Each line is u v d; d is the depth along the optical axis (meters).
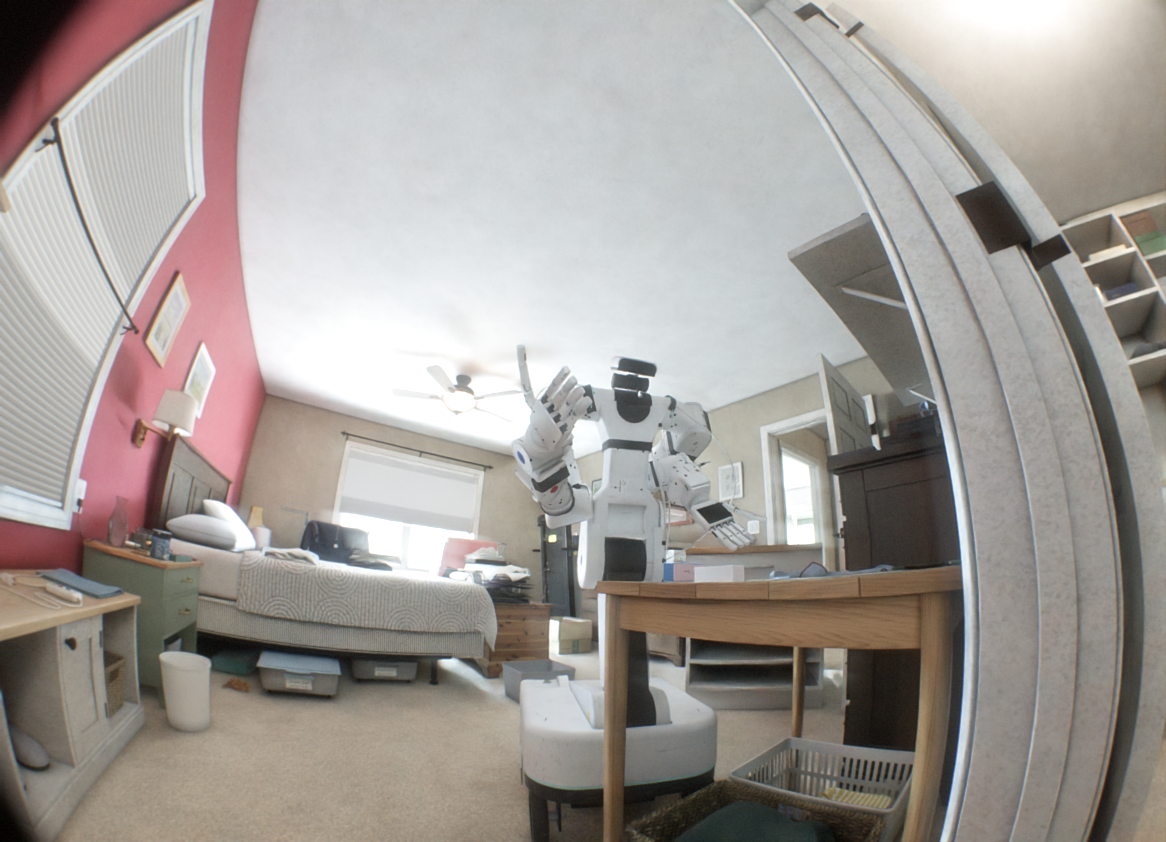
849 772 0.934
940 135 0.310
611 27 0.924
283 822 0.507
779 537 3.303
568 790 0.735
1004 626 0.220
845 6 0.721
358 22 0.716
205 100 0.580
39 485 0.343
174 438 1.332
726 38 0.942
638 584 0.659
